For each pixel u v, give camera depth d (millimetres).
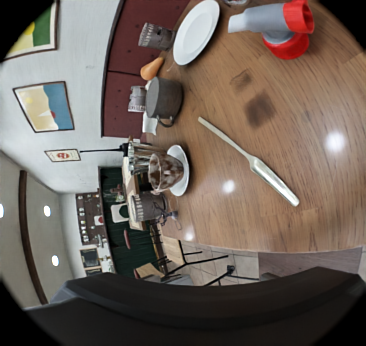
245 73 179
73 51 604
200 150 294
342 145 88
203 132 282
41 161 1753
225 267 1263
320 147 110
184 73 325
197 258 1707
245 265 1049
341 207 90
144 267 1214
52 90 808
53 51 504
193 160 318
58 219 3456
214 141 257
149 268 1177
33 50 379
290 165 144
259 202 184
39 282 1203
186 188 352
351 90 65
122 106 1291
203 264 1596
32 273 1156
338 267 208
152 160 357
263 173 174
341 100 79
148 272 1091
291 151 141
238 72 190
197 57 273
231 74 202
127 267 2406
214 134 255
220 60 217
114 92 1094
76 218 3978
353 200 78
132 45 715
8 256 759
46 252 2076
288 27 68
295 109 129
